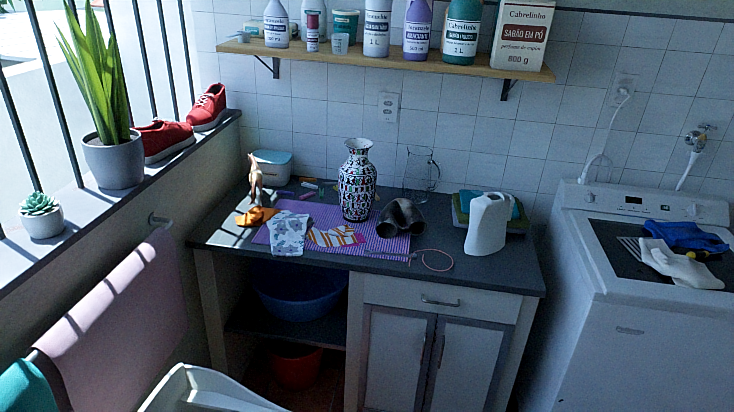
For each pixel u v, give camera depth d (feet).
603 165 5.975
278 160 6.248
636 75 5.379
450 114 5.968
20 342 3.278
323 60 4.905
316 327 6.029
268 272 6.692
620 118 5.663
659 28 5.137
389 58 4.934
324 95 6.109
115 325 3.745
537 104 5.737
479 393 5.681
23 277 3.156
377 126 6.201
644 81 5.421
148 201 4.598
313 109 6.227
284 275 6.906
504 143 6.040
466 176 6.346
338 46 4.897
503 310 4.993
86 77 3.744
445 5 5.363
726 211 5.522
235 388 3.983
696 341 4.441
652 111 5.566
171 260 4.498
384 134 6.240
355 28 5.322
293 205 5.926
